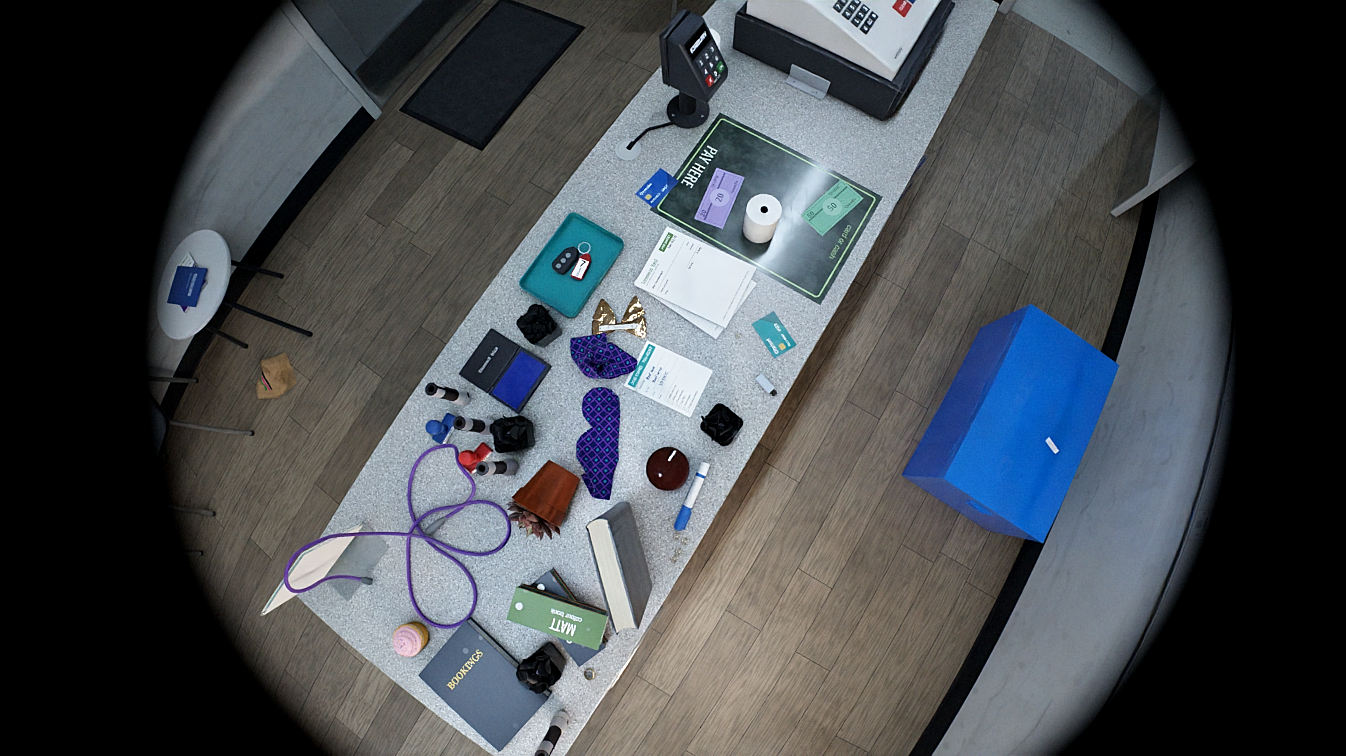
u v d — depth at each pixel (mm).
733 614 1688
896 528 1745
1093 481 1557
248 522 1756
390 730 1588
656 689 1633
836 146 1051
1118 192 2011
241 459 1813
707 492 895
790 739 1588
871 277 1957
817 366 1879
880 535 1741
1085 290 1940
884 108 1026
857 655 1649
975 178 2057
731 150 1050
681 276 975
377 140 2133
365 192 2072
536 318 898
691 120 1059
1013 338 1567
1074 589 1368
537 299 980
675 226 1012
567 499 840
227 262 1470
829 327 1913
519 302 979
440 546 876
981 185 2049
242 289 1972
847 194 1024
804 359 948
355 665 1641
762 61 1098
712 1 2286
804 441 1818
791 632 1672
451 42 2256
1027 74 2193
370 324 1934
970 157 2080
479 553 868
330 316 1945
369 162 2107
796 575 1715
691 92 942
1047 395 1516
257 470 1804
